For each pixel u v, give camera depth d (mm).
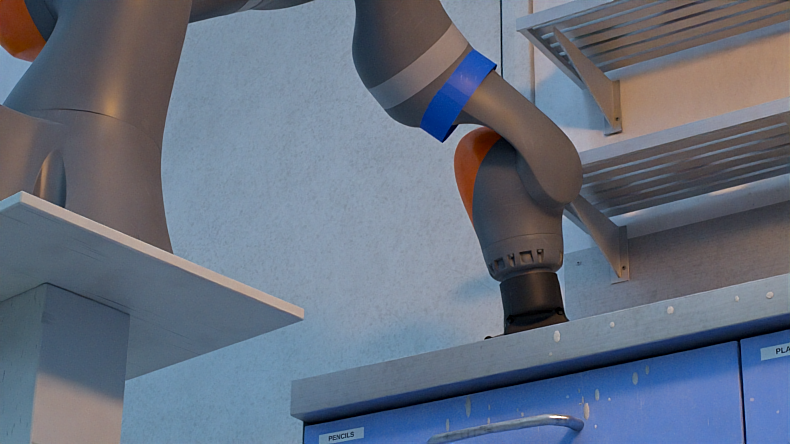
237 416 2755
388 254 2710
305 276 2788
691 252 2403
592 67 2534
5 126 1572
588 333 1678
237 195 2941
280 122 2951
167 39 1689
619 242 2472
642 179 2376
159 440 2828
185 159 3046
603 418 1661
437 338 2597
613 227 2466
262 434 2713
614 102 2570
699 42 2505
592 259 2490
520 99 2142
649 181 2381
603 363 1689
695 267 2390
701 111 2487
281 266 2825
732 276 2352
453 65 2116
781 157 2311
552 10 2435
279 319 1622
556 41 2512
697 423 1603
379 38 2096
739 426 1578
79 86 1624
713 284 2364
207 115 3058
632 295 2430
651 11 2433
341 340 2697
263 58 3034
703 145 2286
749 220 2370
